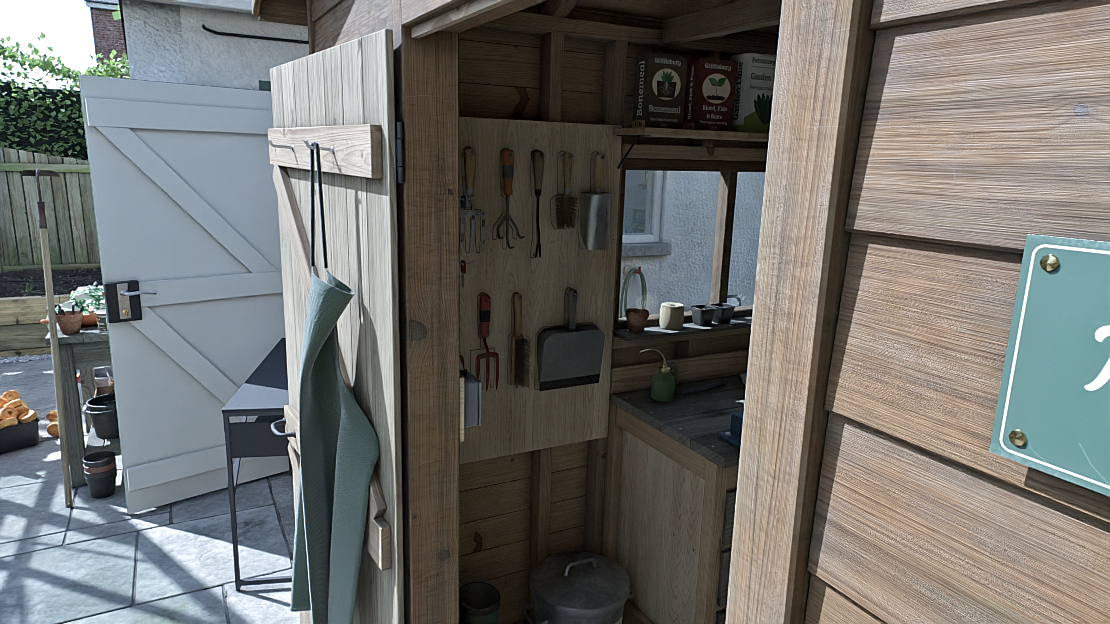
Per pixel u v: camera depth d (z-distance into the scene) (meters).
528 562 2.566
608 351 2.441
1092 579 0.344
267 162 3.467
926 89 0.397
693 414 2.303
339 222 1.475
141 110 3.063
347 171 1.334
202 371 3.421
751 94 2.358
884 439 0.439
